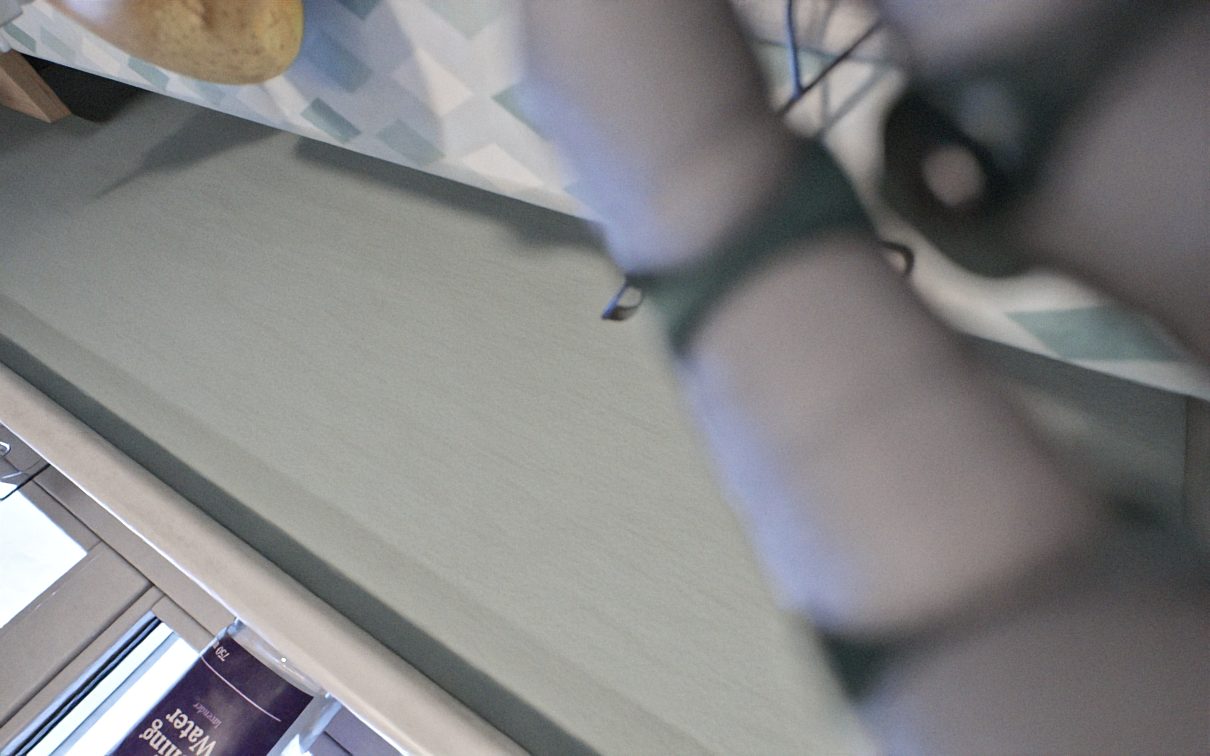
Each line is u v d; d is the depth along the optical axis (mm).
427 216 409
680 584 233
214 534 236
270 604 214
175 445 297
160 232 422
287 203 433
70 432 275
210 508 272
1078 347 121
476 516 259
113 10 119
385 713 188
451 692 214
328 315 351
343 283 369
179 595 418
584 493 262
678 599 229
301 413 304
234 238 410
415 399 304
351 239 398
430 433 289
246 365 329
